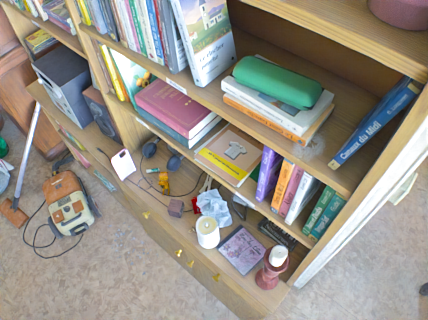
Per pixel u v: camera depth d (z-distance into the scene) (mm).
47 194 1874
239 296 1121
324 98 533
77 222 1817
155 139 1327
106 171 1689
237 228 1080
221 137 868
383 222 1912
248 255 1025
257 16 667
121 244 1897
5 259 1847
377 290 1679
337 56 595
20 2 1060
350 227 963
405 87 321
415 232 1861
